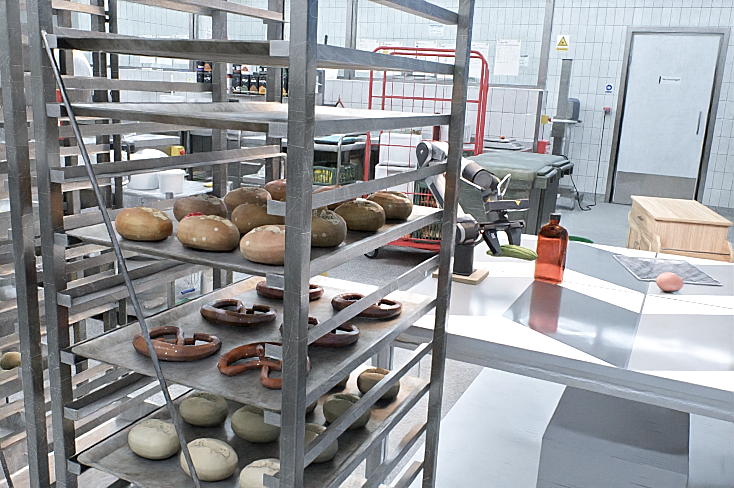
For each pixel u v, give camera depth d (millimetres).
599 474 1687
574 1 8331
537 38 8599
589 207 8193
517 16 8653
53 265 1020
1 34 1028
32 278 1124
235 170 6227
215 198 1178
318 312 1338
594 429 1790
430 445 1487
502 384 2541
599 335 1644
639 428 1808
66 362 1053
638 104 8255
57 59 4041
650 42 8073
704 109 7961
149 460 1136
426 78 9030
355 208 1188
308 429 1175
